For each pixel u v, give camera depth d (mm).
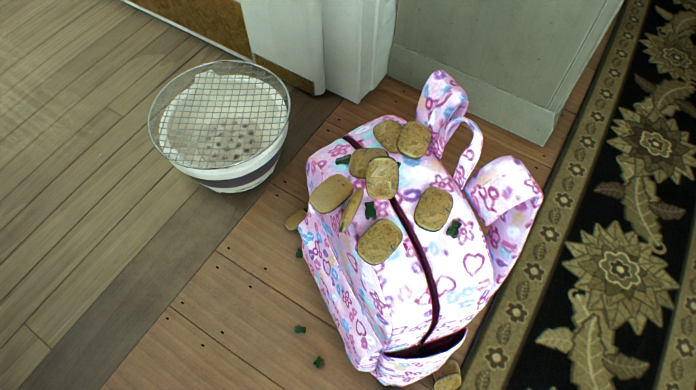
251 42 1154
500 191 479
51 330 850
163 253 943
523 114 1068
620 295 893
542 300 888
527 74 990
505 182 475
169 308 881
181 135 886
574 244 955
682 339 843
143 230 972
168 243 956
